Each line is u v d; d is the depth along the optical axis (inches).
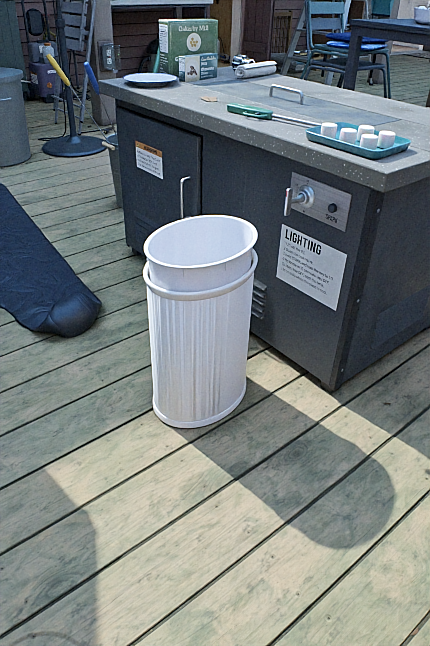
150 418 48.44
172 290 39.05
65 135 128.31
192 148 53.65
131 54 191.80
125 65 192.45
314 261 46.41
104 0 120.37
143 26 189.64
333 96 57.50
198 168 54.41
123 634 32.36
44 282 67.96
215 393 46.04
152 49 183.06
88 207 90.04
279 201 47.19
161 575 35.76
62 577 35.37
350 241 42.30
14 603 33.71
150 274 40.32
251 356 56.78
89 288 67.51
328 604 34.33
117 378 52.97
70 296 59.30
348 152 39.21
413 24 90.88
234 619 33.37
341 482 42.84
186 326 40.55
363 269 42.70
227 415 49.04
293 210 46.20
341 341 47.23
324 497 41.56
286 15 225.60
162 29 62.00
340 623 33.27
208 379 44.54
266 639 32.35
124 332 59.63
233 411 49.51
